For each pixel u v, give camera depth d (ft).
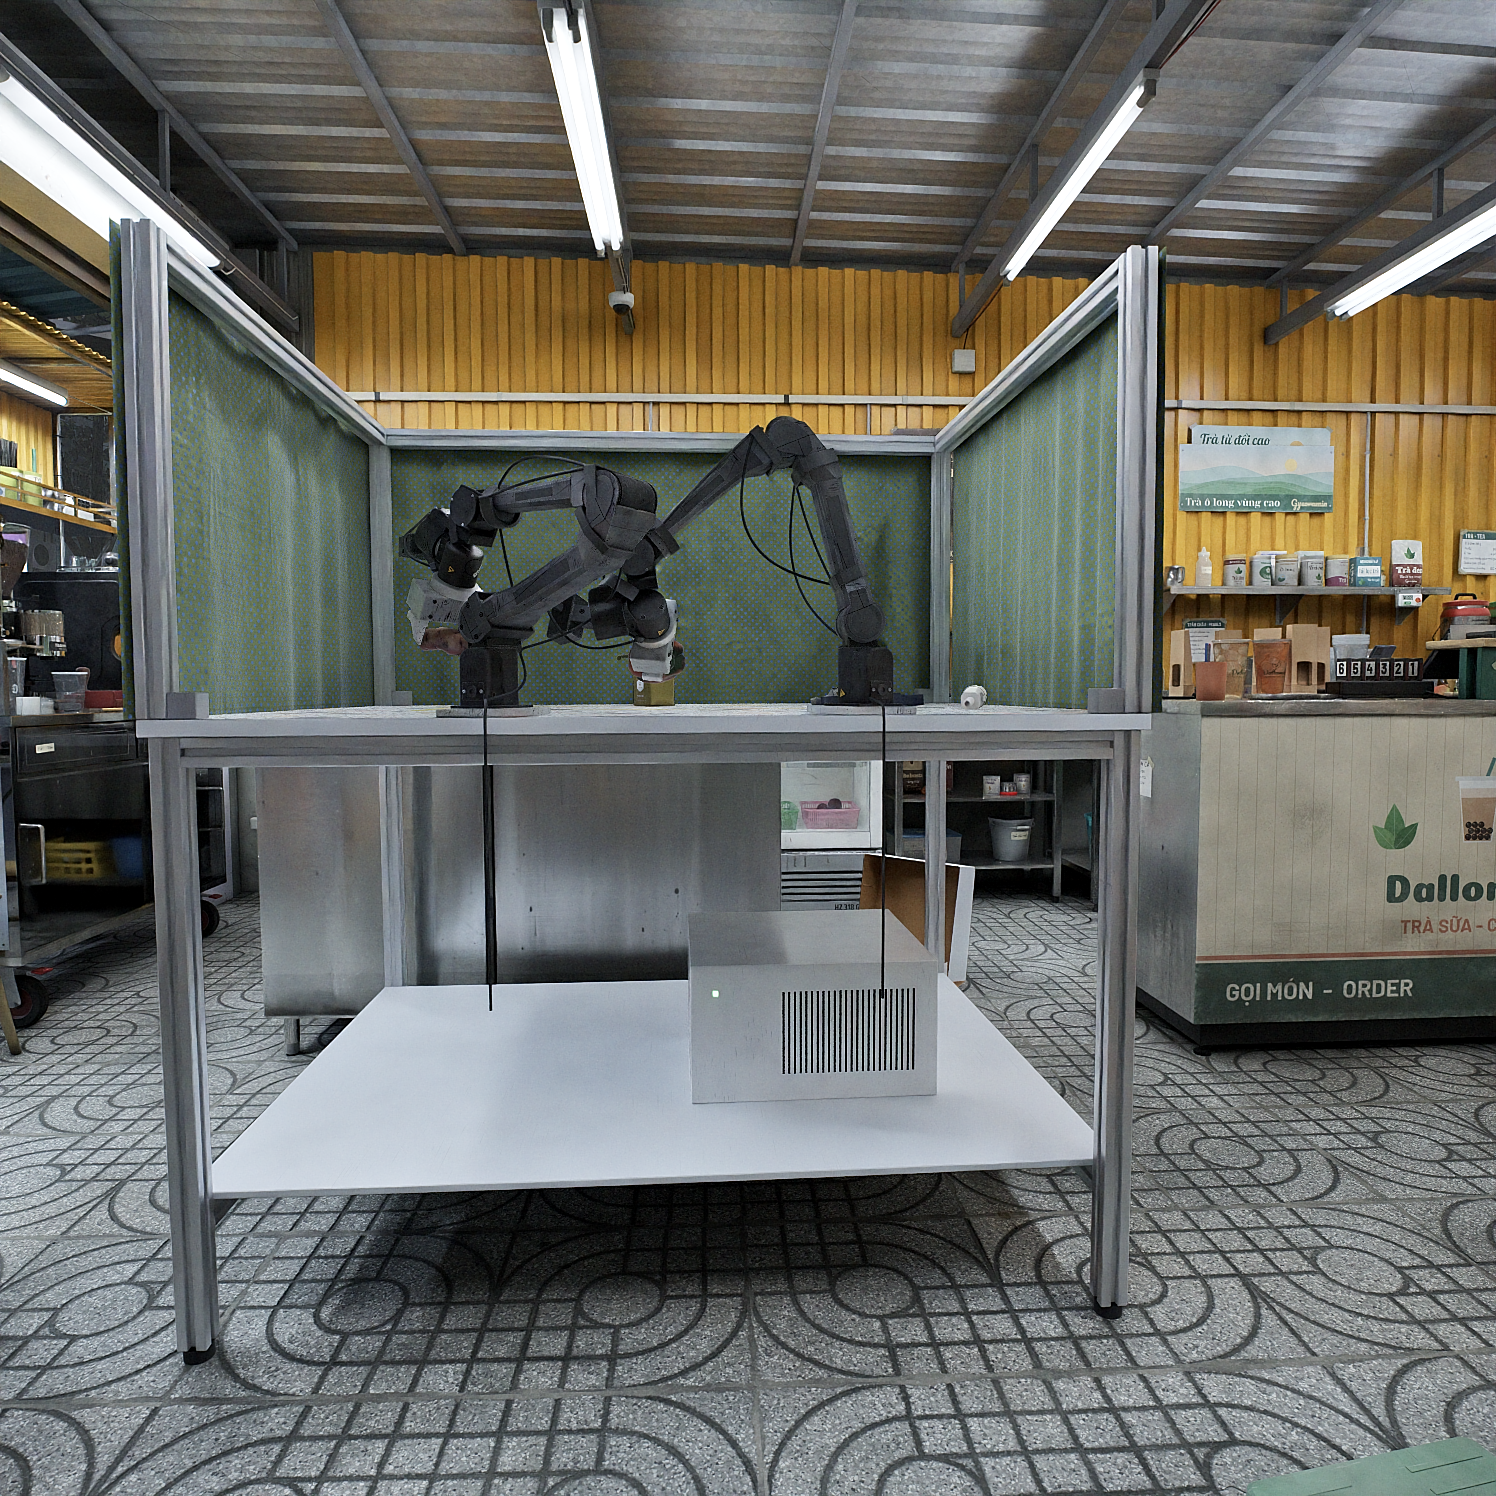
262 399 5.537
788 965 5.413
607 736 4.336
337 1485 3.693
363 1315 4.724
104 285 11.248
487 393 14.457
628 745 4.375
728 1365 4.373
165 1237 5.394
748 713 4.693
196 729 4.172
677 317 14.661
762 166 12.197
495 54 9.963
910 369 14.863
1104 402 5.006
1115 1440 3.906
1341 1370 4.289
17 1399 4.126
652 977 8.201
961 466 7.553
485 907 8.079
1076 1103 7.138
